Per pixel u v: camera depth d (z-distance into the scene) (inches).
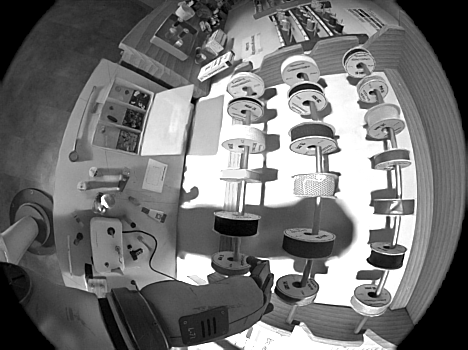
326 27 8.80
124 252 14.10
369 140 7.86
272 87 14.95
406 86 3.97
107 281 11.09
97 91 11.01
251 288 3.91
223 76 21.38
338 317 5.06
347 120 9.30
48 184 20.03
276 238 12.10
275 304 8.84
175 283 3.32
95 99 11.05
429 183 2.99
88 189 11.33
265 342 8.73
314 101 8.51
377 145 7.32
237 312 3.19
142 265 15.83
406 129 5.06
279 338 8.11
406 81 3.71
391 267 2.91
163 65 15.11
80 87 25.25
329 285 7.77
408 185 4.93
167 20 13.42
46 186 19.36
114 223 12.07
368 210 7.36
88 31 18.05
